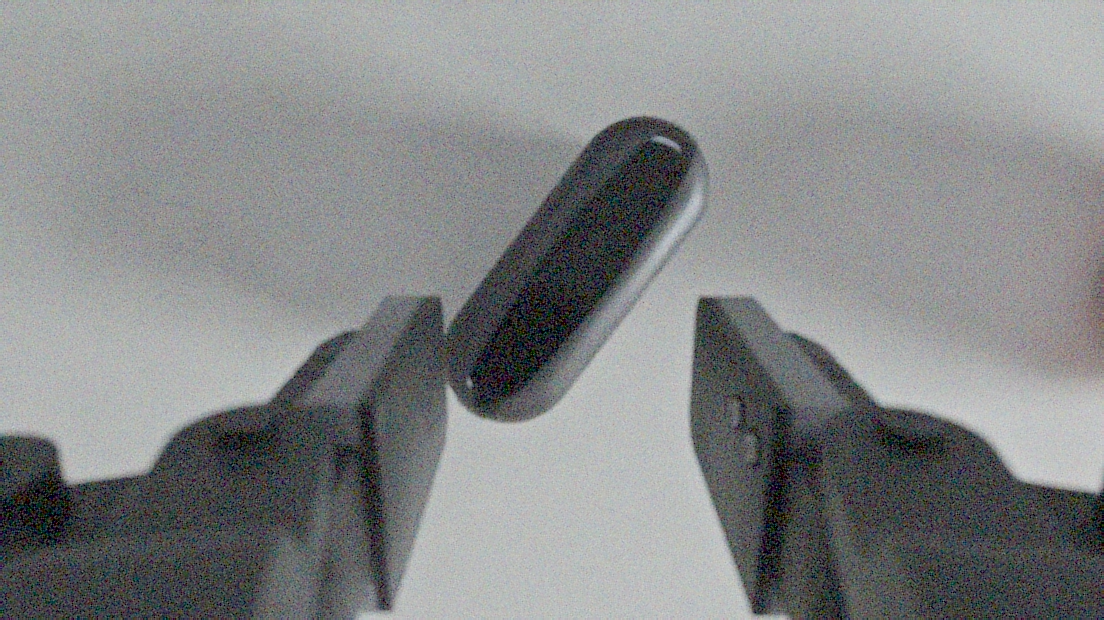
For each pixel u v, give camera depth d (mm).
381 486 64
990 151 174
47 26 161
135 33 162
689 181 123
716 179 171
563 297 123
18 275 165
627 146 122
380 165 167
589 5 166
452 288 170
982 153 174
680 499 176
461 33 166
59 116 163
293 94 165
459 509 174
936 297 176
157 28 162
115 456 169
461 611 176
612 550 177
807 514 57
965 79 172
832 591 55
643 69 168
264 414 55
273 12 163
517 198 169
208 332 168
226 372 169
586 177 123
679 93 169
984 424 179
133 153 164
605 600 178
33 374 167
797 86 170
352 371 69
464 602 176
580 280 123
